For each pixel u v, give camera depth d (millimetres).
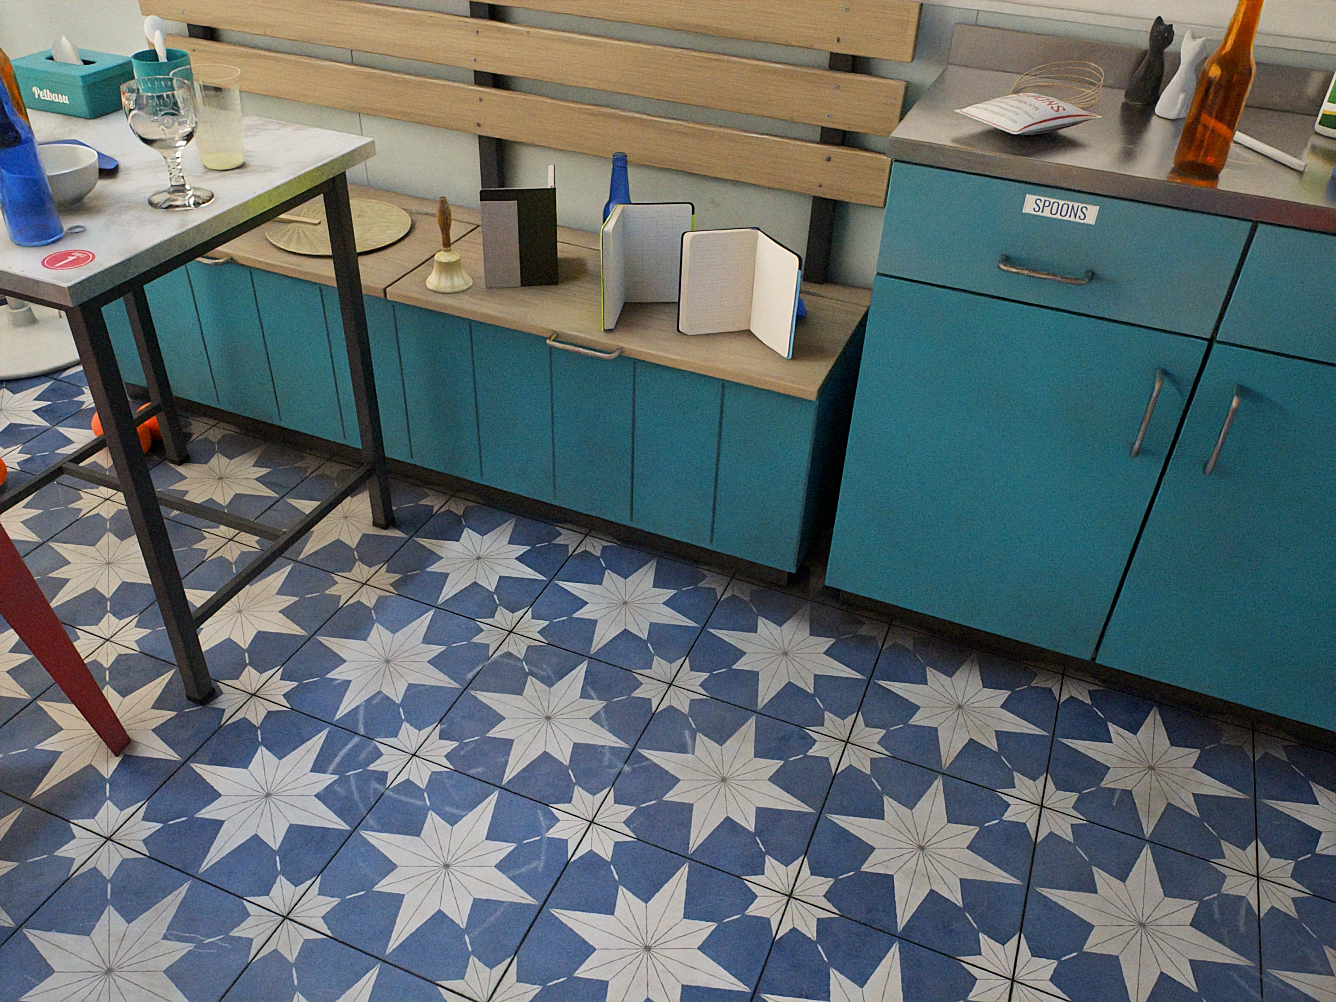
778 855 1535
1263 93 1592
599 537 2103
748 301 1820
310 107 2277
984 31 1690
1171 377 1459
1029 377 1536
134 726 1677
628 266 1879
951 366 1572
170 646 1819
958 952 1426
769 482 1856
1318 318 1349
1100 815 1615
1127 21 1625
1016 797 1637
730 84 1854
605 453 1963
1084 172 1359
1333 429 1414
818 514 2011
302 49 2208
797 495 1849
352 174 2329
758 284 1788
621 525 2084
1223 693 1693
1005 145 1414
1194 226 1347
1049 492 1621
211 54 2235
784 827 1574
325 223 2140
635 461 1946
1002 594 1752
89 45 2415
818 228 1954
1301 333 1366
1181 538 1579
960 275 1495
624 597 1965
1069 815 1614
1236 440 1471
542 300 1913
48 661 1477
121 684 1746
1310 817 1627
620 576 2011
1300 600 1560
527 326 1850
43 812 1544
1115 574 1653
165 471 2220
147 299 2210
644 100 1986
